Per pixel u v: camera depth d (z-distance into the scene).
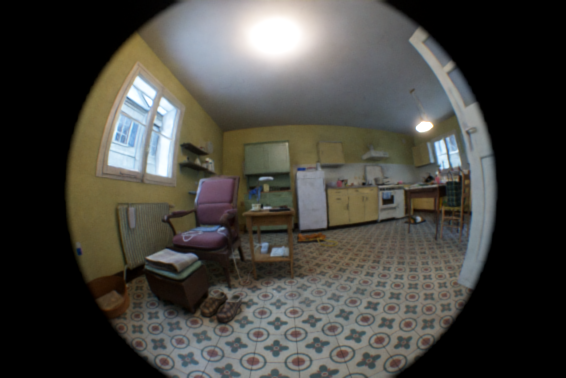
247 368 0.279
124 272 0.599
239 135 3.586
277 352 0.397
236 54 1.268
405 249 1.263
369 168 3.433
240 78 1.770
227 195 1.579
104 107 0.387
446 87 0.327
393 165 3.503
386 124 3.143
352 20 0.638
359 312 0.601
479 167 0.240
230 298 0.805
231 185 1.644
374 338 0.352
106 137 0.523
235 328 0.560
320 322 0.599
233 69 1.546
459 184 0.829
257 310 0.753
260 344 0.452
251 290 1.005
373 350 0.275
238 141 3.579
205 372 0.191
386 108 2.398
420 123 1.505
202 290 0.779
